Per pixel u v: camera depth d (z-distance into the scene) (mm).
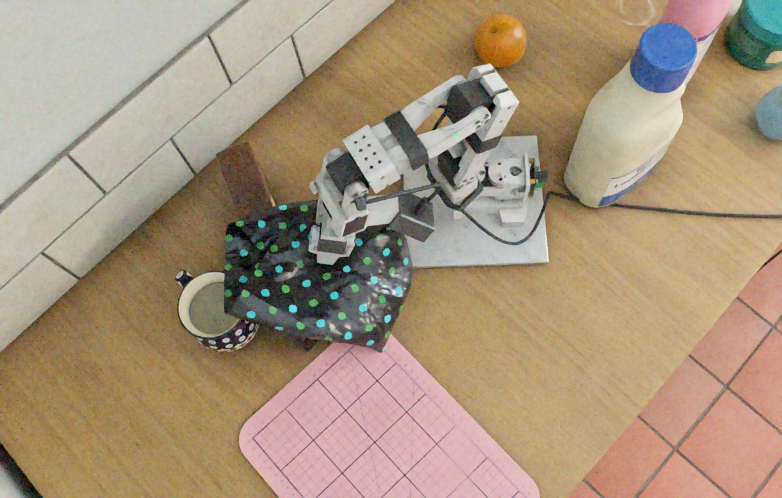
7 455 896
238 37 834
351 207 686
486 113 672
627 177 839
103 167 809
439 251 895
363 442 827
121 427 851
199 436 843
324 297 805
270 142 973
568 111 963
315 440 830
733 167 922
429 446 821
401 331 873
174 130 861
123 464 836
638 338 853
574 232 904
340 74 1004
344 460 821
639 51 697
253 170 868
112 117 768
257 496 816
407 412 835
